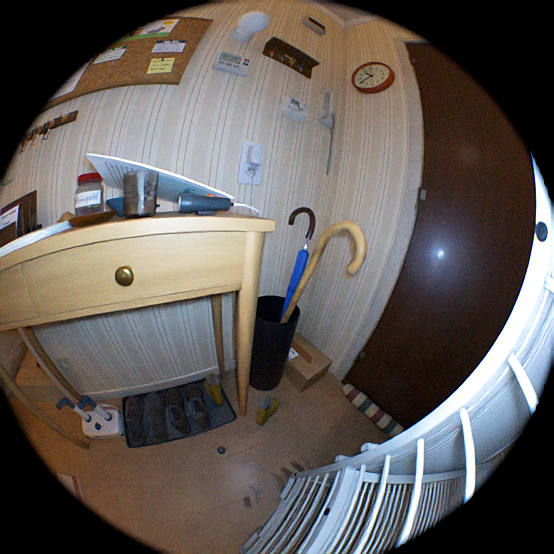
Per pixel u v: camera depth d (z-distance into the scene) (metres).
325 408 0.689
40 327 0.191
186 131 0.310
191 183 0.221
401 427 0.477
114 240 0.157
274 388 0.788
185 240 0.220
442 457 0.074
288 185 0.584
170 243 0.208
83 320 0.331
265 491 0.306
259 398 0.722
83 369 0.353
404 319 0.546
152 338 0.529
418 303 0.492
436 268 0.418
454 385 0.326
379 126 0.425
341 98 0.465
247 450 0.470
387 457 0.106
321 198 0.704
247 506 0.236
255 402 0.698
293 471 0.395
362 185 0.602
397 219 0.515
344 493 0.111
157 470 0.276
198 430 0.505
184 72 0.174
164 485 0.227
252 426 0.580
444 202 0.338
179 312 0.560
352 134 0.546
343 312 0.813
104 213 0.148
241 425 0.576
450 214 0.331
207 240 0.239
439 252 0.399
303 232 0.735
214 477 0.331
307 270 0.421
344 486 0.124
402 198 0.474
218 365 0.762
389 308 0.602
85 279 0.143
